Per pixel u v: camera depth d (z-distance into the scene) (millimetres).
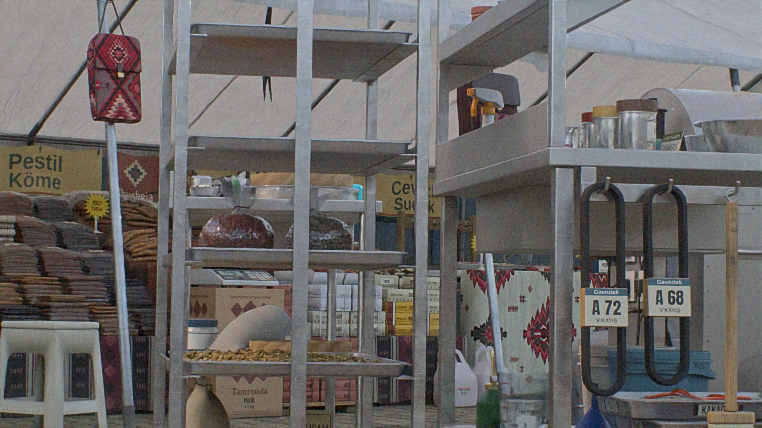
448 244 4140
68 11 10808
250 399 8070
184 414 4778
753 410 3309
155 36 11354
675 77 13980
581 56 13348
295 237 3341
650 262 3123
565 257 3175
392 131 13399
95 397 7072
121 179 12360
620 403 3332
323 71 3834
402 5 8094
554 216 3182
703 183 3566
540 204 3738
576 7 3203
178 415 3272
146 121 12251
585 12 3206
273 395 8155
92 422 7622
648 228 3130
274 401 8157
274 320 5151
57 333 6887
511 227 3823
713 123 3335
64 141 12111
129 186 12402
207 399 5197
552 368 3169
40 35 10938
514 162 3415
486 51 3967
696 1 11810
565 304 3171
